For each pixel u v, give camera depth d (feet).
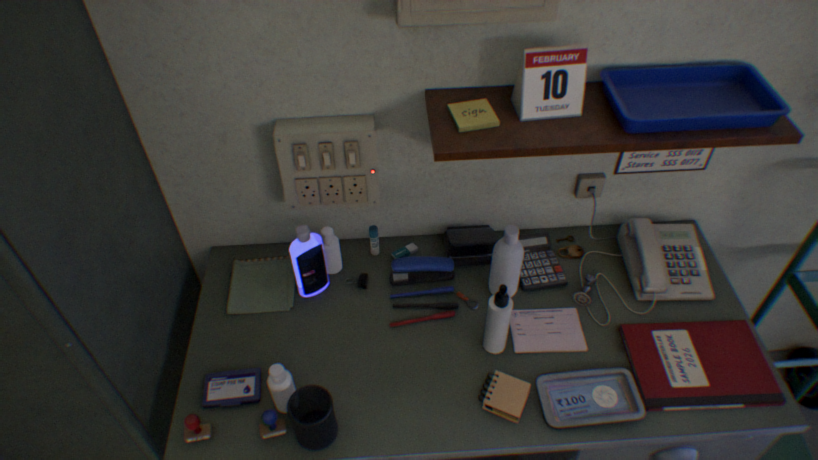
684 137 3.402
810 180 4.587
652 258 4.232
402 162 4.231
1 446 3.721
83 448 3.795
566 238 4.677
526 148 3.360
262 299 4.304
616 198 4.611
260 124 3.927
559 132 3.455
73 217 3.032
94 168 3.283
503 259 3.953
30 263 2.640
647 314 4.178
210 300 4.343
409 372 3.898
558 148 3.371
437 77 3.747
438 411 3.703
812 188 4.653
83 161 3.165
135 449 3.841
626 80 3.719
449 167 4.289
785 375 6.476
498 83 3.804
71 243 2.999
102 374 3.255
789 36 3.666
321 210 4.525
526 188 4.481
